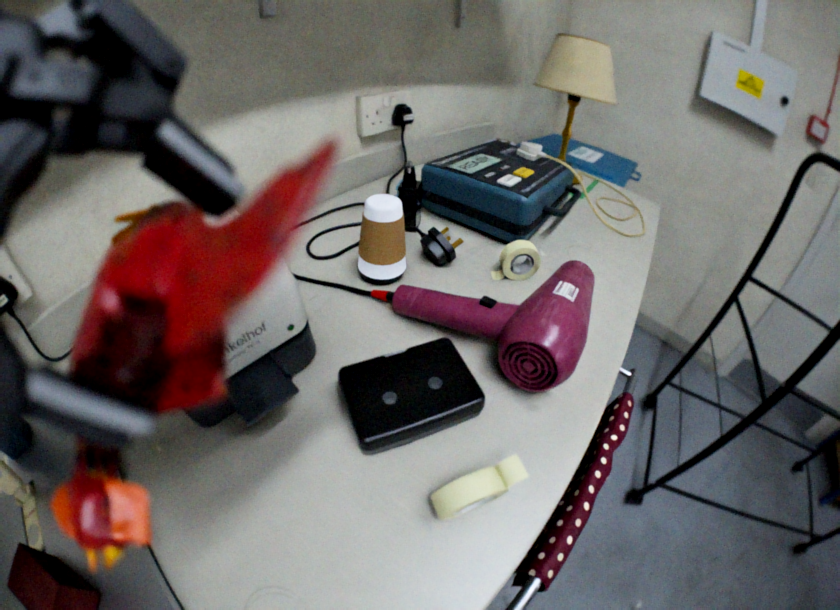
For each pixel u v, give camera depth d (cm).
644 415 118.5
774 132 60.9
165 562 15.3
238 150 43.5
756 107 62.1
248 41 34.2
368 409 25.5
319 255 46.6
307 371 31.4
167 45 6.2
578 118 129.2
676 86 88.4
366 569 18.1
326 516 21.1
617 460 104.4
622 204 67.8
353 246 47.7
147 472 20.8
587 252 49.8
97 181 27.5
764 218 85.0
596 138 128.7
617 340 35.3
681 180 109.1
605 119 120.3
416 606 16.1
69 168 23.2
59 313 27.3
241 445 24.8
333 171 58.5
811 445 82.4
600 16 91.7
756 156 76.6
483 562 18.6
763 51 50.2
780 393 38.8
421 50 59.7
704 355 134.7
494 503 22.2
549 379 25.9
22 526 9.9
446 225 53.9
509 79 91.3
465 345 34.7
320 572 17.6
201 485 21.3
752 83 58.2
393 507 22.0
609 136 123.6
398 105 60.8
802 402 89.4
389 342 34.7
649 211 66.9
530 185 46.5
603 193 71.8
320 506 21.6
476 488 18.5
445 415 25.4
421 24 55.2
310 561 18.2
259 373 24.9
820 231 62.8
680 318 139.4
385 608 15.9
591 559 77.0
